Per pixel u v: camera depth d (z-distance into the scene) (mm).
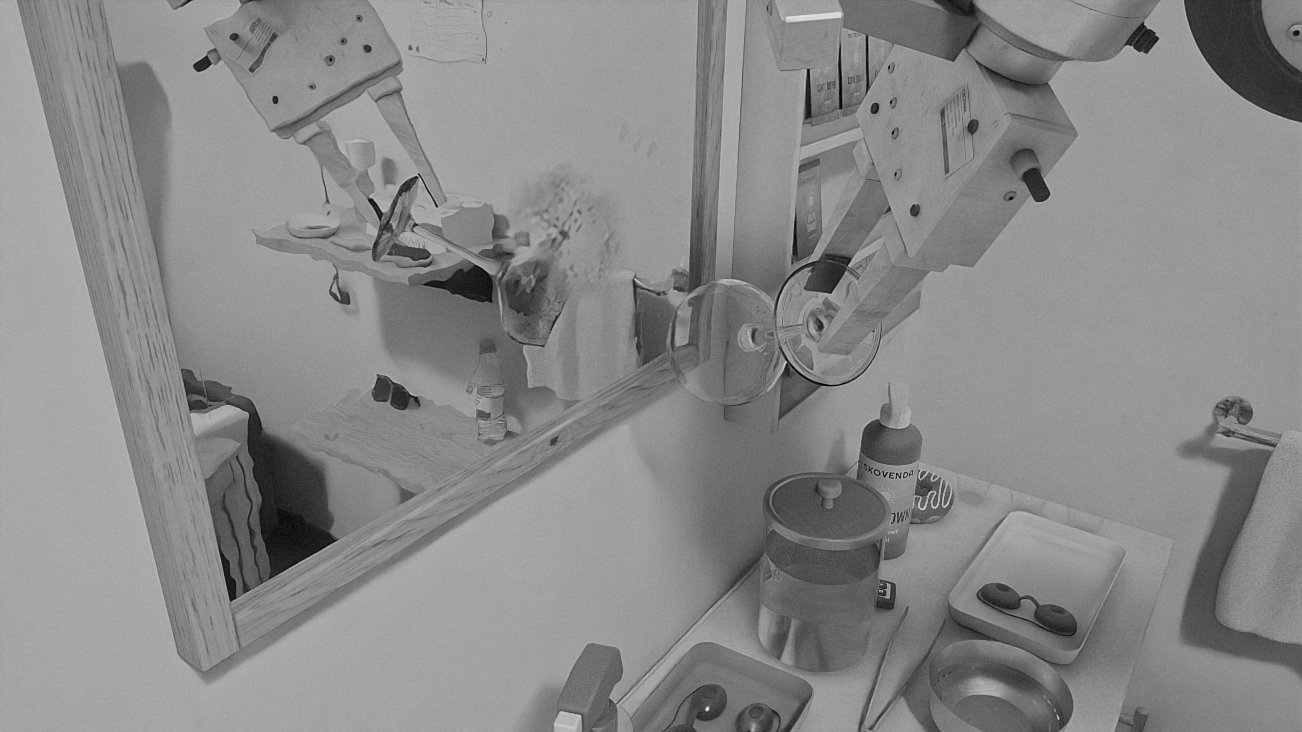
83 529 439
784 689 915
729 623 1020
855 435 1338
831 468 1289
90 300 416
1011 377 1346
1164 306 1202
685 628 1024
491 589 714
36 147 383
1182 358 1210
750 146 848
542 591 773
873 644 994
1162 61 1113
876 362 1334
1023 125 414
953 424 1421
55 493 424
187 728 516
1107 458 1308
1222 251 1145
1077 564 1126
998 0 399
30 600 427
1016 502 1253
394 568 620
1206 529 1266
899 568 1116
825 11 375
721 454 989
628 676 940
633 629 923
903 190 485
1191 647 1332
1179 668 1352
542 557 761
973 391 1385
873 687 937
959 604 1051
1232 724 1336
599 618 862
